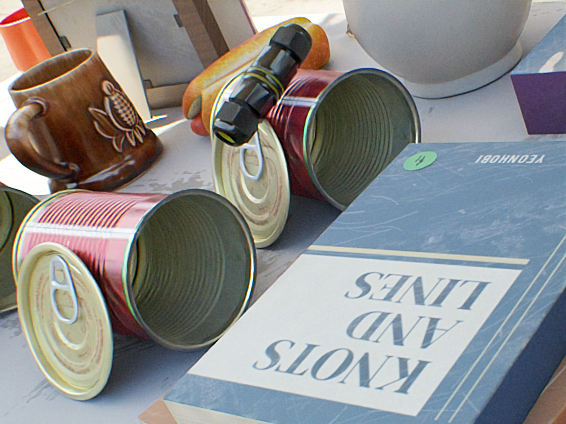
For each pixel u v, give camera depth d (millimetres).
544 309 393
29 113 768
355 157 690
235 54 840
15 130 759
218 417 413
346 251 483
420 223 482
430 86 749
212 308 595
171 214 613
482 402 360
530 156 501
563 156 489
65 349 576
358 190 665
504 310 401
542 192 467
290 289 471
